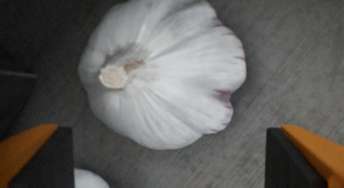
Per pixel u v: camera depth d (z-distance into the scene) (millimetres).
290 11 243
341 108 242
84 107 274
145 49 214
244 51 250
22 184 67
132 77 210
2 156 72
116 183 273
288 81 247
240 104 253
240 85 234
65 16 272
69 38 272
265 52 248
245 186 256
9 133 286
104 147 273
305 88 245
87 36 270
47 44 276
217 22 228
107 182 275
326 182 70
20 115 284
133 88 215
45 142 86
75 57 272
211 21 226
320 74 243
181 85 217
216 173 259
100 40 222
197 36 218
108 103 223
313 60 243
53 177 82
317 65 243
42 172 75
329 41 240
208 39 219
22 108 283
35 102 281
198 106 220
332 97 242
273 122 250
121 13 222
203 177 261
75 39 271
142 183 270
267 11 246
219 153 258
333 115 243
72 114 276
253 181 255
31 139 84
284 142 89
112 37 219
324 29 240
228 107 231
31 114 282
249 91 252
